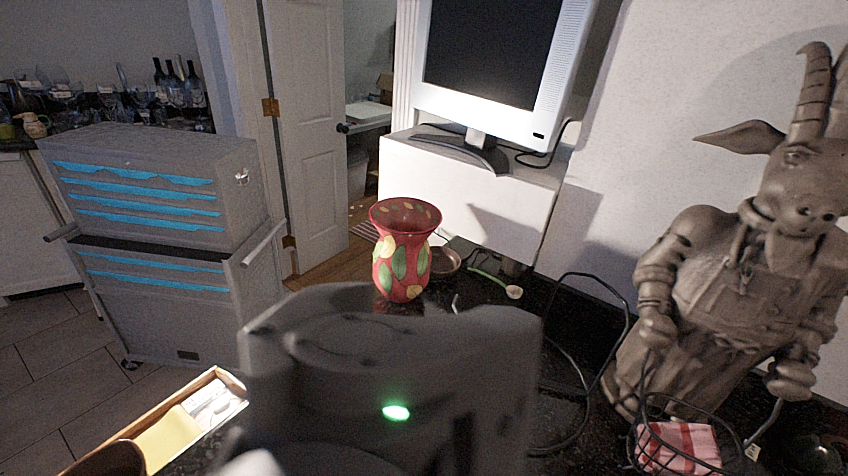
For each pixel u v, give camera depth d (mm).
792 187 410
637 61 589
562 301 831
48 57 1819
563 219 771
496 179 780
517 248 818
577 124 832
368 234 2783
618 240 721
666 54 564
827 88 399
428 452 92
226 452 89
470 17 753
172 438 790
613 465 583
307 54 1738
